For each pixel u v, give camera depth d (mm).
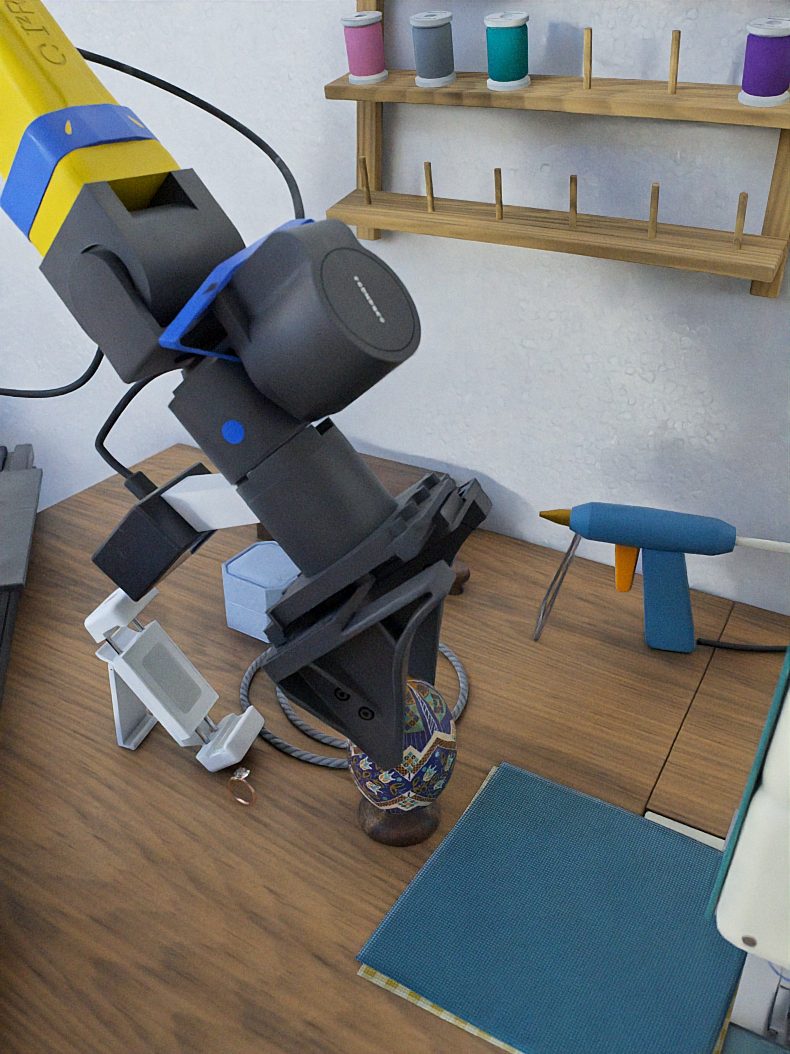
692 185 585
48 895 439
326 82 688
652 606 615
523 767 527
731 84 547
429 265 710
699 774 523
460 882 451
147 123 794
